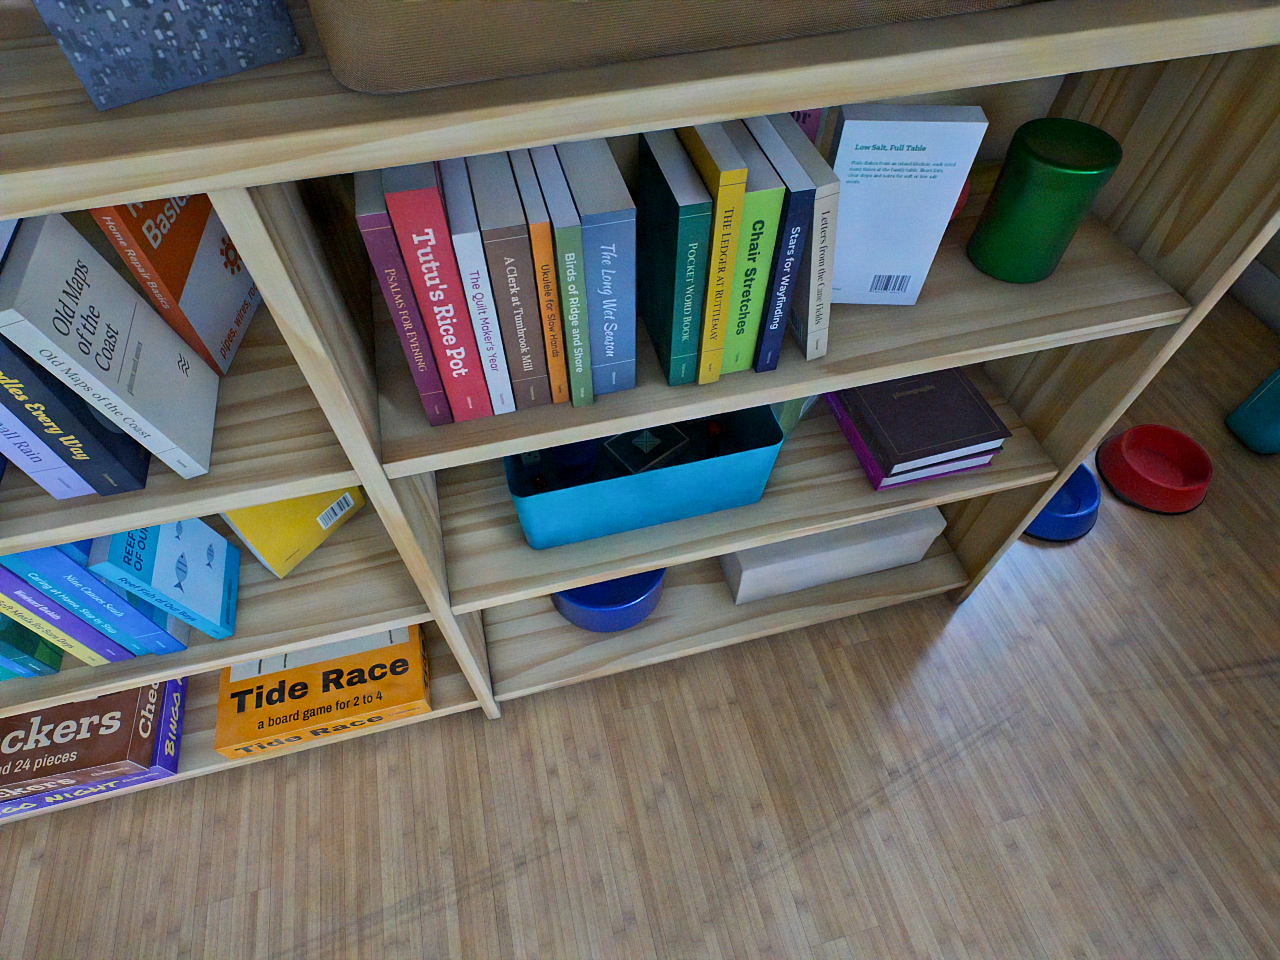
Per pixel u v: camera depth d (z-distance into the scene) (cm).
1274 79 57.0
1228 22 42.7
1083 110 74.8
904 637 115.0
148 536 67.6
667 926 92.0
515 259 48.4
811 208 49.8
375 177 45.5
